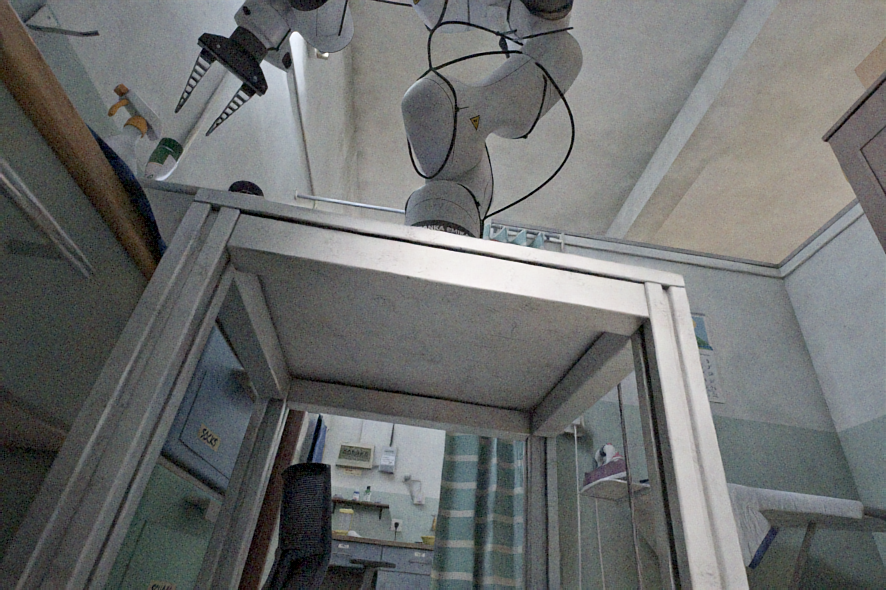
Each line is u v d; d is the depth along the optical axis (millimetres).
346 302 510
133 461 295
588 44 2766
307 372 681
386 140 3465
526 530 662
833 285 2121
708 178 3502
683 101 3012
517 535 1541
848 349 2001
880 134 1356
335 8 806
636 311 416
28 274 329
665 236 4056
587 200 3788
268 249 385
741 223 3853
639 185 3537
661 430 369
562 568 1587
